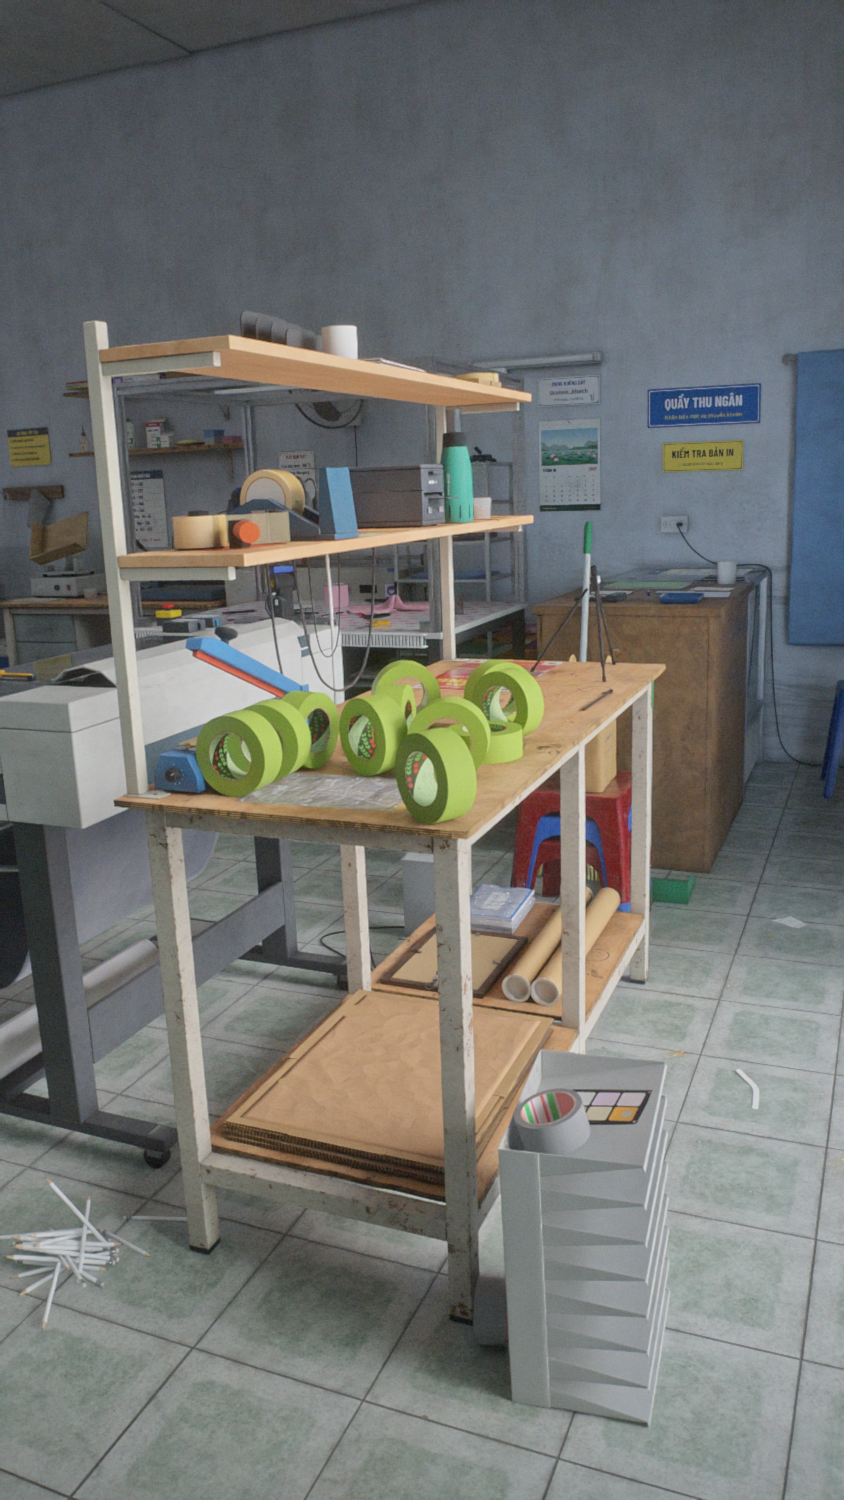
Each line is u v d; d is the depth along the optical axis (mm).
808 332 4738
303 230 5500
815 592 4889
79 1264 1899
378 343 5484
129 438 5963
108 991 2699
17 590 6696
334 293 5513
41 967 2197
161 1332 1783
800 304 4725
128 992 2380
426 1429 1578
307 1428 1586
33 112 5930
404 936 3337
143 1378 1687
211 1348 1746
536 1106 1633
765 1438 1536
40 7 4855
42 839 2120
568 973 2308
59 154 5927
